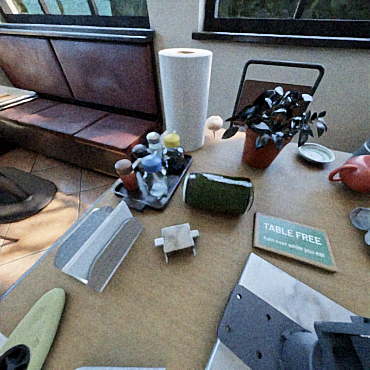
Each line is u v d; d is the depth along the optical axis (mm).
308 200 355
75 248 240
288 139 346
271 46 753
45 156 1596
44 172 1435
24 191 1163
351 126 858
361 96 761
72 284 239
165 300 227
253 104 323
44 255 267
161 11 811
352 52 676
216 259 266
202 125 439
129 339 199
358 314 219
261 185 385
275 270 240
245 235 296
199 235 295
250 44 775
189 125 414
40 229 1055
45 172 1435
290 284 228
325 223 316
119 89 1131
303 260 257
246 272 238
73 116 1242
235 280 245
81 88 1250
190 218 319
